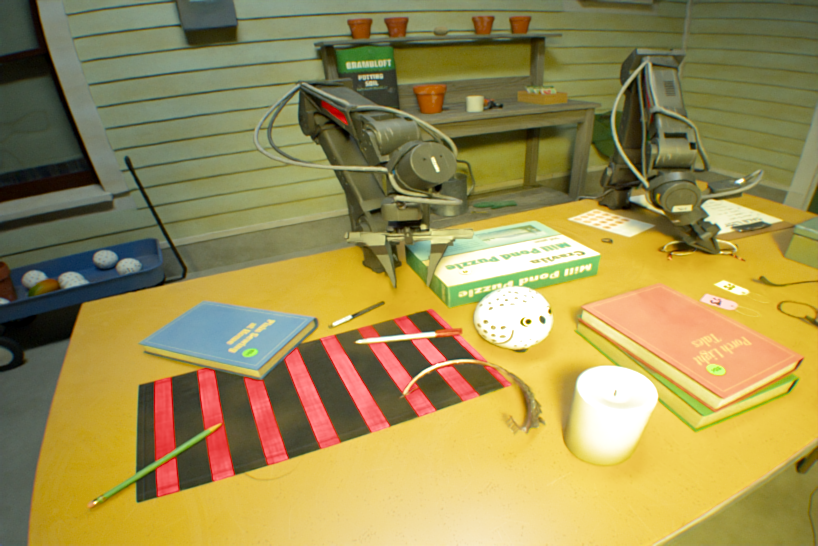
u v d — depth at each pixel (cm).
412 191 59.7
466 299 70.2
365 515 39.1
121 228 210.7
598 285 74.2
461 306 70.4
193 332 63.6
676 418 47.2
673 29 273.1
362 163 78.3
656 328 53.4
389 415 49.9
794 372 51.8
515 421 48.6
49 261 187.4
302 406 51.8
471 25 223.8
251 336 61.8
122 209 207.6
